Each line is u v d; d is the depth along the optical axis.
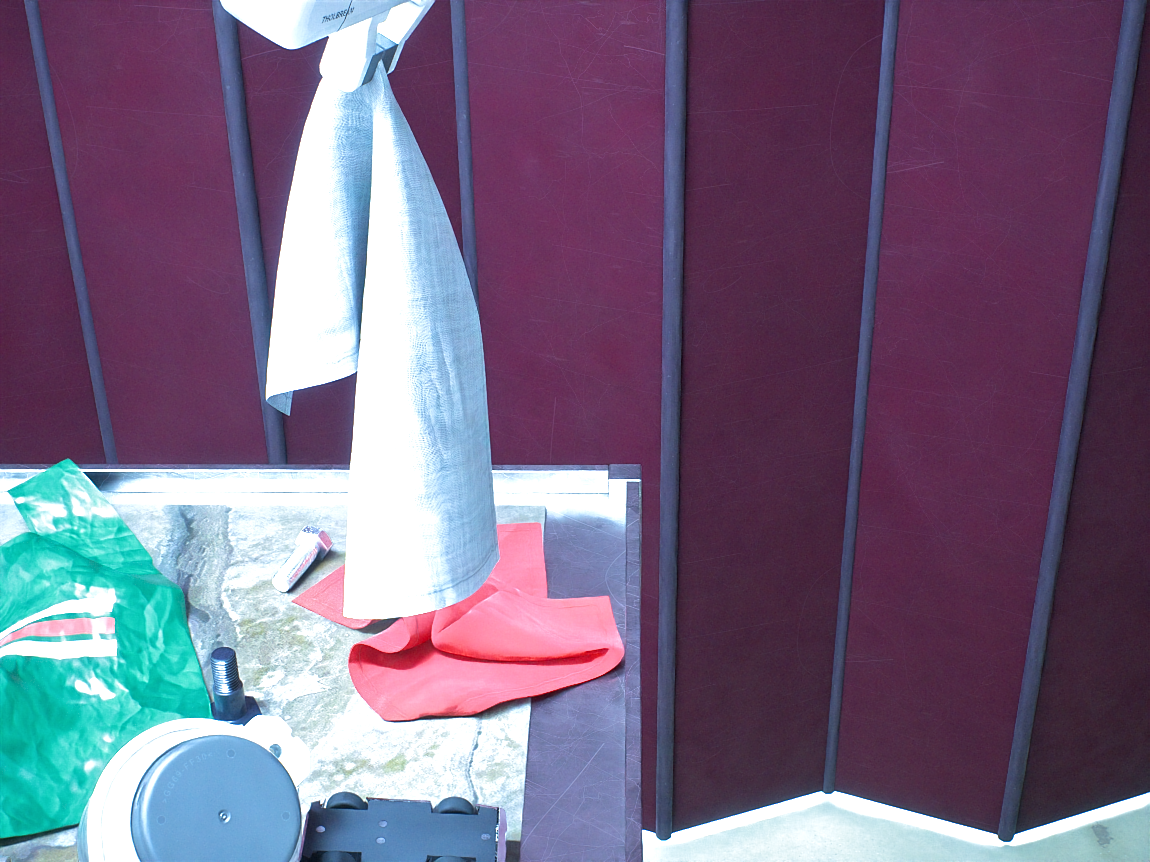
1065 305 1.766
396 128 0.684
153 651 1.116
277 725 0.894
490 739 1.042
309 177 0.695
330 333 0.709
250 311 1.785
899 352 1.872
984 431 1.876
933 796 2.156
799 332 1.844
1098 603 1.985
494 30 1.698
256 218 1.730
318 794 1.001
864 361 1.889
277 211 1.739
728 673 2.055
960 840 2.157
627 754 1.001
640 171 1.708
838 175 1.764
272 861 0.823
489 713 1.063
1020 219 1.741
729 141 1.698
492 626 1.103
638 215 1.734
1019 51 1.658
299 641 1.130
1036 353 1.806
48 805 0.991
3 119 1.757
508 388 1.909
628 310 1.794
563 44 1.675
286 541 1.233
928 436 1.908
